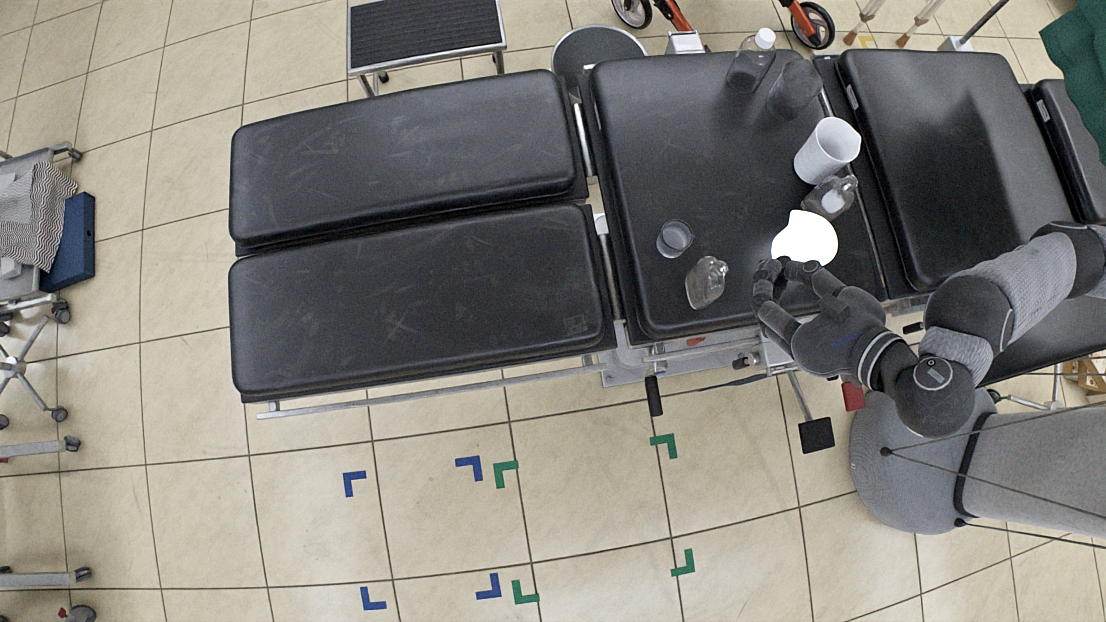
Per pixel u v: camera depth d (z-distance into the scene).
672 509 1.580
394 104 0.907
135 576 1.511
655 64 0.923
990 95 0.928
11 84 1.914
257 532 1.556
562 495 1.589
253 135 0.895
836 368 0.518
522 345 0.823
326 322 0.830
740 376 1.660
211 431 1.618
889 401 1.492
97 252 1.742
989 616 1.481
